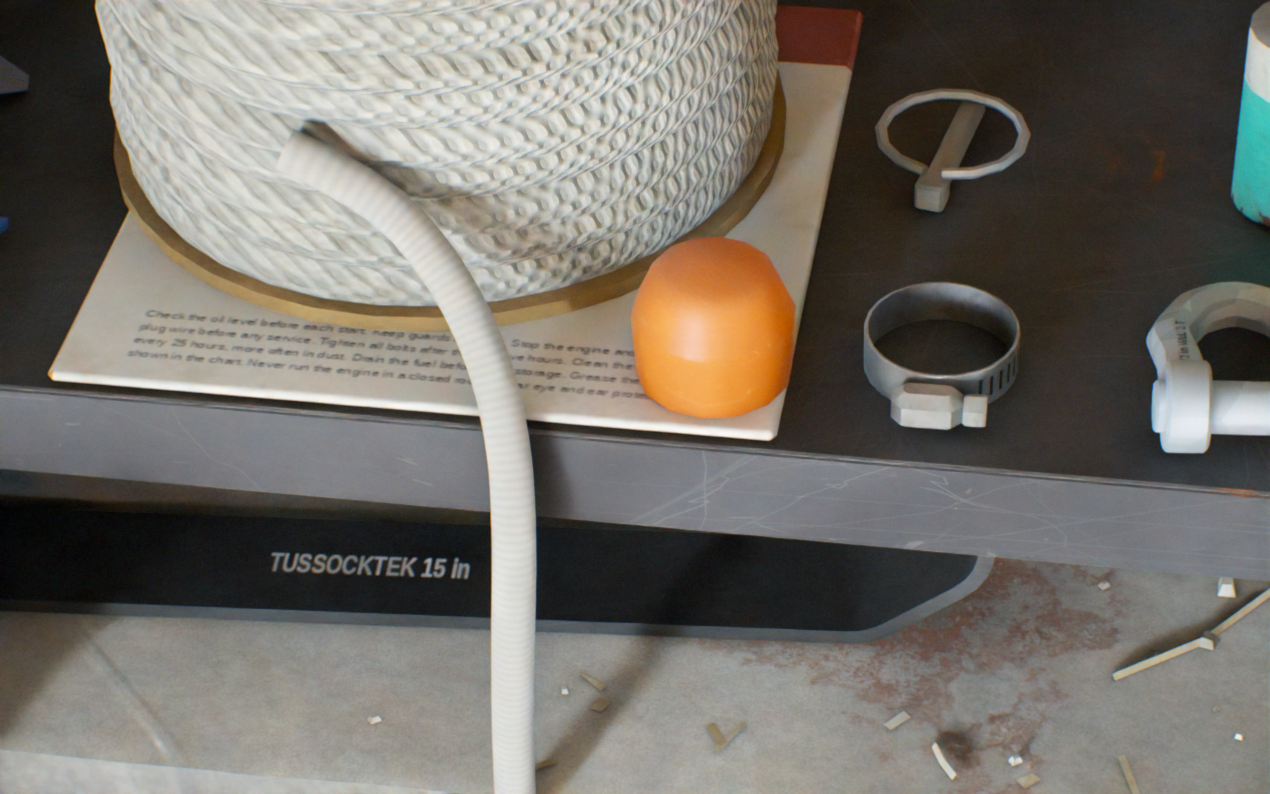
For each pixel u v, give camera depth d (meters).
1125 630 0.940
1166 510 0.808
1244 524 0.806
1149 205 0.896
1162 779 0.892
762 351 0.811
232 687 0.931
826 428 0.823
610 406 0.826
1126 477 0.805
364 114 0.813
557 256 0.852
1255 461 0.808
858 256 0.881
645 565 0.960
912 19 0.976
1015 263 0.877
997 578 0.959
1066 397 0.830
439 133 0.818
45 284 0.881
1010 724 0.911
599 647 0.940
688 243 0.824
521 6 0.798
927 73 0.952
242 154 0.835
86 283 0.881
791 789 0.893
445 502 0.847
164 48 0.834
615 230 0.851
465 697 0.926
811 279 0.873
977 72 0.952
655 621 0.941
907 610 0.928
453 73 0.803
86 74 0.964
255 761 0.910
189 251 0.876
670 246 0.872
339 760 0.908
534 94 0.814
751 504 0.830
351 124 0.818
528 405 0.827
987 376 0.822
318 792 0.907
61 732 0.920
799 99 0.936
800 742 0.908
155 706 0.926
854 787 0.893
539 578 0.957
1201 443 0.799
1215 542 0.812
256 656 0.941
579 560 0.963
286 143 0.812
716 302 0.805
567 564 0.961
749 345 0.809
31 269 0.887
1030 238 0.885
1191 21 0.971
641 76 0.830
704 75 0.845
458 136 0.818
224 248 0.865
